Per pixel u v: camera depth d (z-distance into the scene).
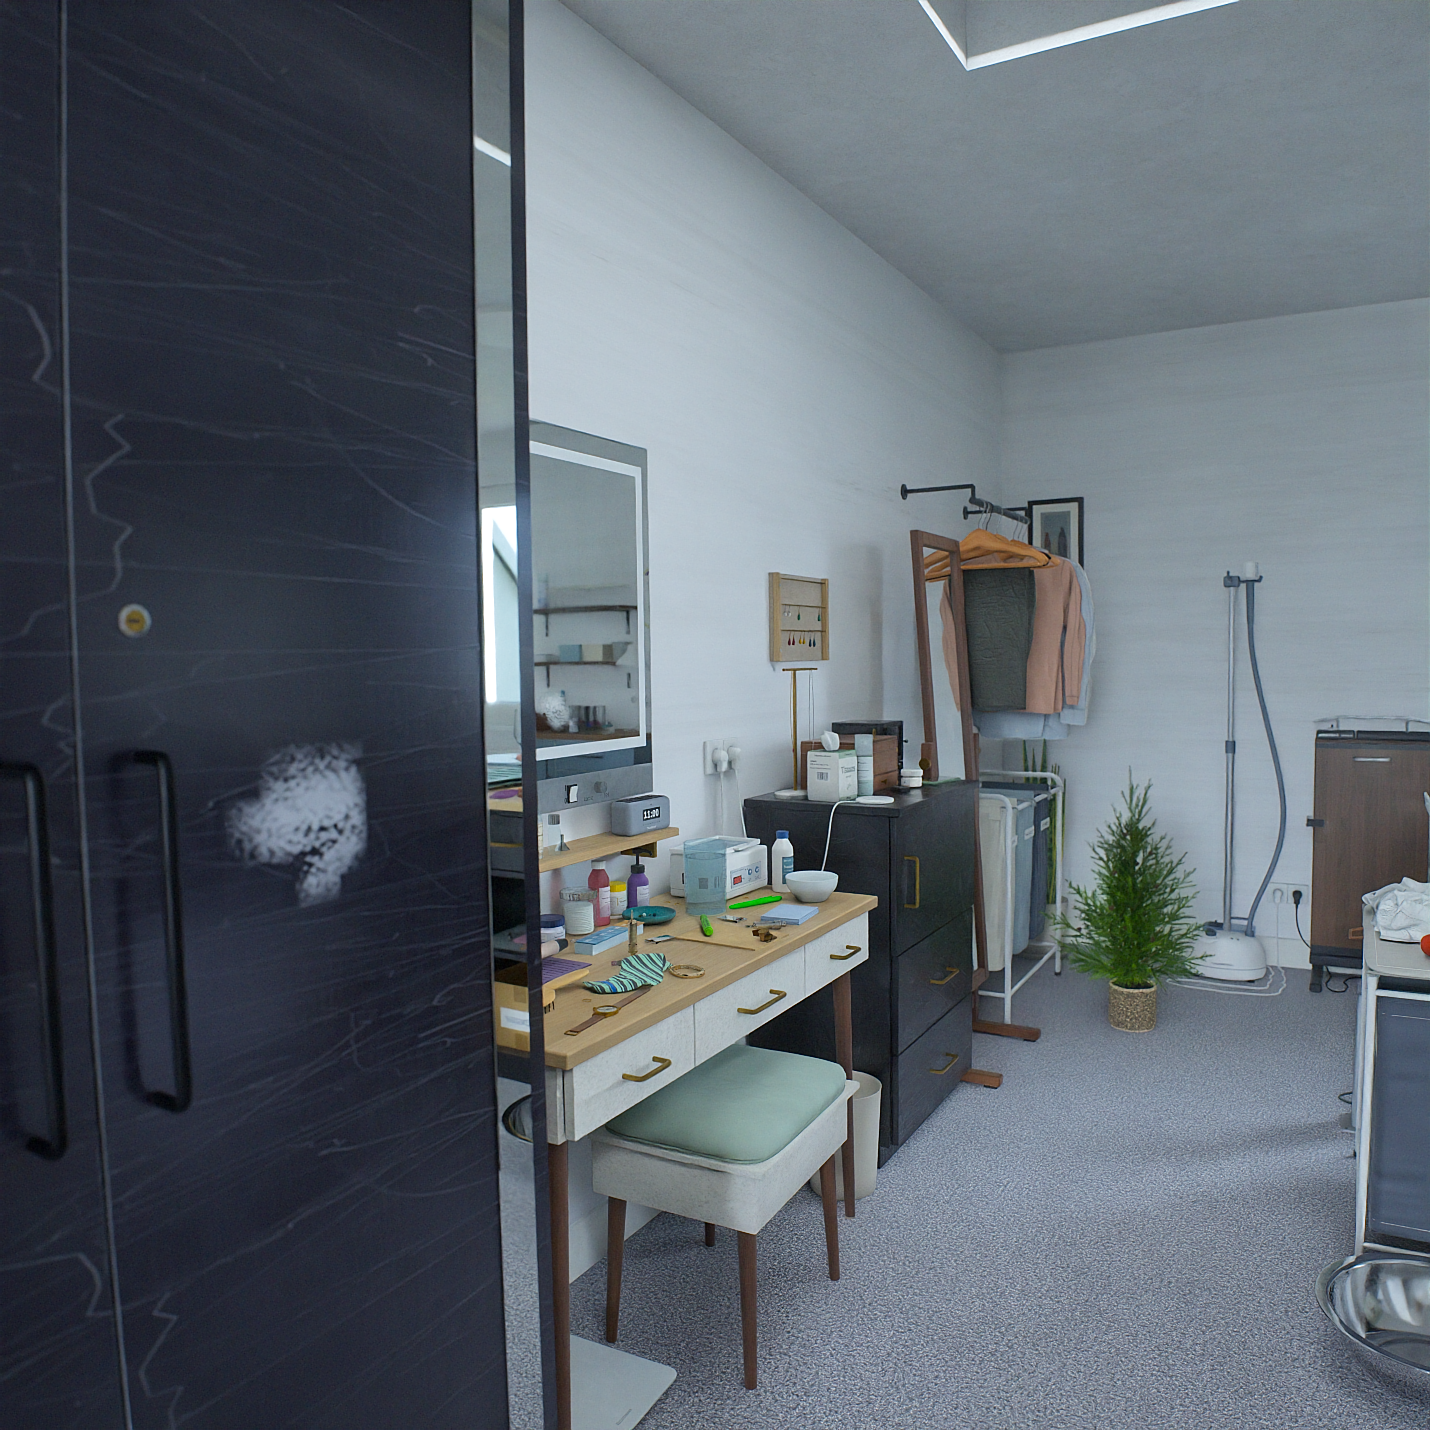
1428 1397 1.717
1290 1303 2.073
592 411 2.252
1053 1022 3.755
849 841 2.668
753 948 1.983
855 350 3.414
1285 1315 2.035
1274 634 4.307
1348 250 3.503
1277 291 3.926
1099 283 3.855
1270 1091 3.107
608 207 2.285
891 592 3.701
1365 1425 1.720
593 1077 1.543
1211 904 4.481
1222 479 4.370
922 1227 2.413
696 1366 1.938
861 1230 2.406
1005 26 2.362
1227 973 4.138
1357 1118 2.673
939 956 2.898
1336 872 4.114
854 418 3.413
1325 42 2.269
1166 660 4.520
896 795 2.824
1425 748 3.940
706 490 2.650
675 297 2.516
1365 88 2.459
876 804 2.661
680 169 2.524
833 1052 2.721
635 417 2.386
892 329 3.681
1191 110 2.585
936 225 3.321
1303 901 4.294
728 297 2.726
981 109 2.592
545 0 2.091
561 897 2.107
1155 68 2.394
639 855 2.337
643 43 2.289
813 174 2.954
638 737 2.349
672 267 2.503
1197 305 4.099
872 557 3.553
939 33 2.260
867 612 3.524
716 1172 1.868
